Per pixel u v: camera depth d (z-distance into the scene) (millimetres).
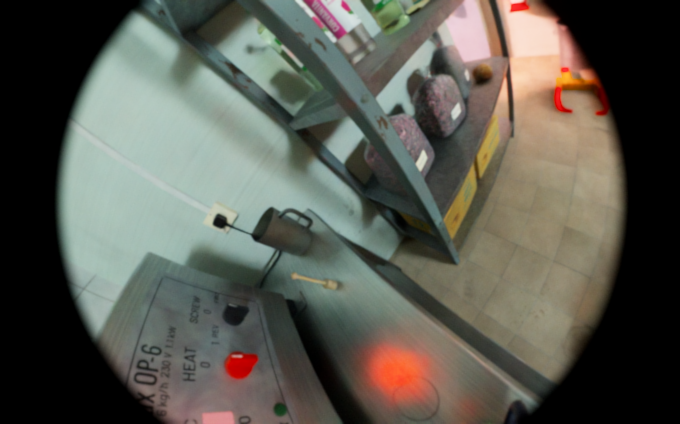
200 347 140
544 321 395
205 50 283
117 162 269
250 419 97
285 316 304
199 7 204
